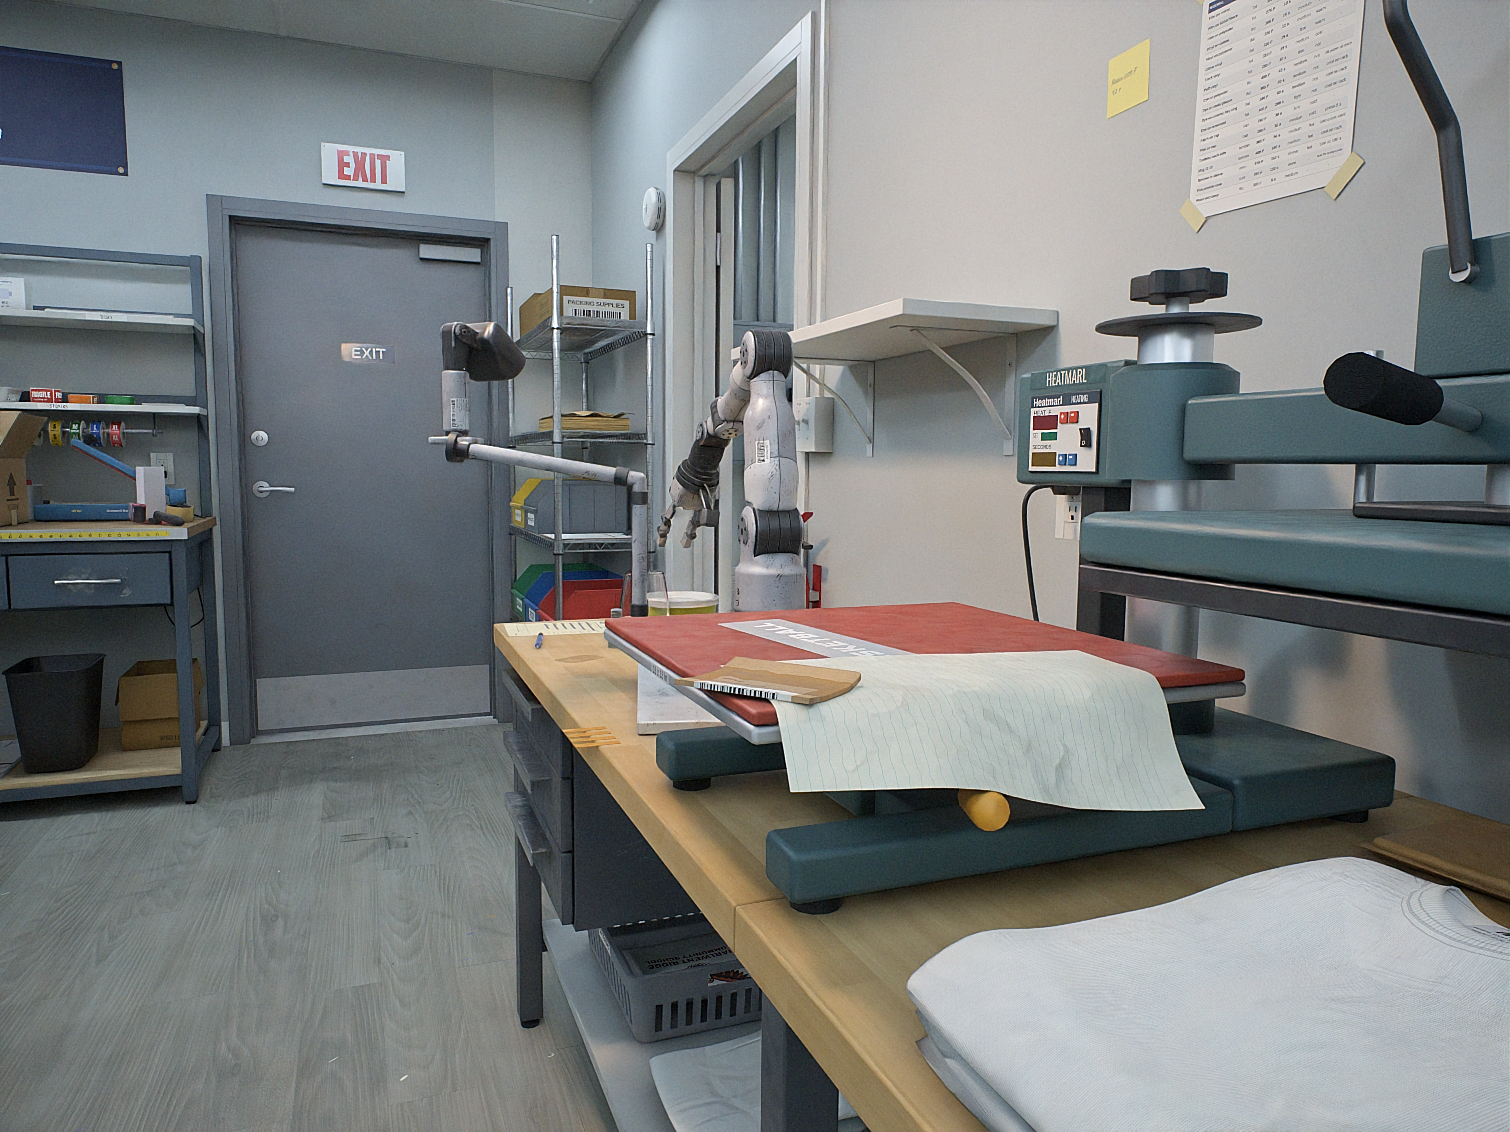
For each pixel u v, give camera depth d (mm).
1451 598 540
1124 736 696
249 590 3991
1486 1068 414
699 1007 1608
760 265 4525
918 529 1853
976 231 1656
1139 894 736
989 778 626
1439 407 596
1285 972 514
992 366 1624
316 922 2437
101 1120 1699
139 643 3806
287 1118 1708
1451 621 542
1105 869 781
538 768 1609
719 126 2746
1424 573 551
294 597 4069
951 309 1403
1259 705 1159
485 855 2863
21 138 3525
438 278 4154
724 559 3334
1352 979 499
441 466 4229
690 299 3209
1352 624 594
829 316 2173
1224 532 674
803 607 1314
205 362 3744
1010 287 1574
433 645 4285
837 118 2112
